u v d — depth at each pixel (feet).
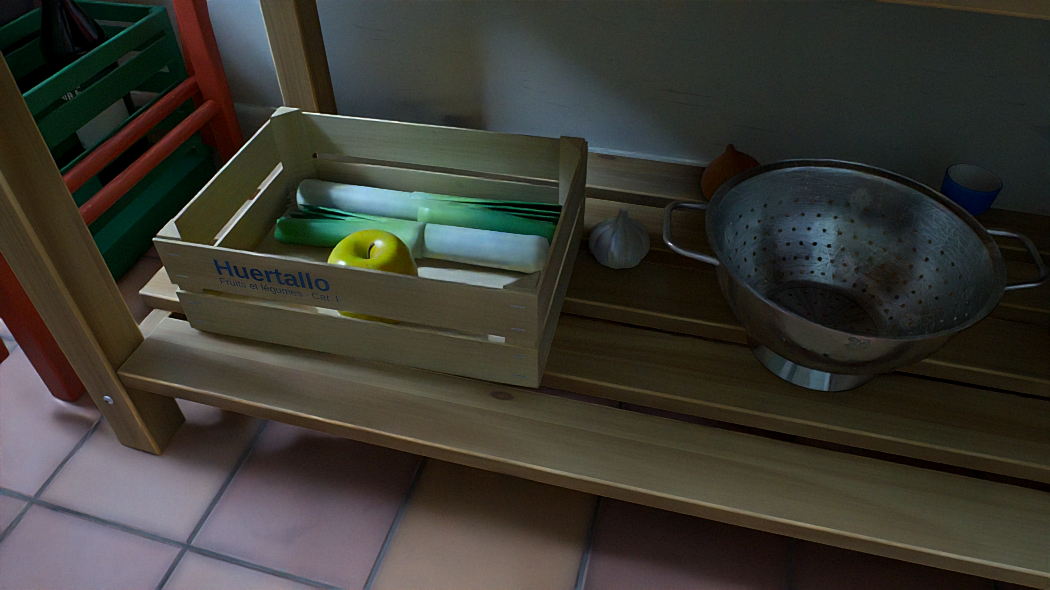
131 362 1.952
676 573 1.891
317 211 2.319
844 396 1.832
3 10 2.716
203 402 1.905
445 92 2.825
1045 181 2.422
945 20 2.183
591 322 2.040
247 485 2.104
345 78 2.902
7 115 1.496
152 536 1.985
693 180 2.549
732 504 1.613
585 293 2.128
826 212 2.029
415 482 2.107
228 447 2.204
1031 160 2.389
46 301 1.777
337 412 1.819
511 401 1.838
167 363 1.948
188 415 2.295
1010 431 1.741
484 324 1.731
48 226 1.648
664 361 1.929
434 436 1.762
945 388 1.844
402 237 2.157
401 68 2.805
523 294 1.638
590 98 2.680
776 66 2.419
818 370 1.703
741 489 1.640
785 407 1.810
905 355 1.561
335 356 1.959
